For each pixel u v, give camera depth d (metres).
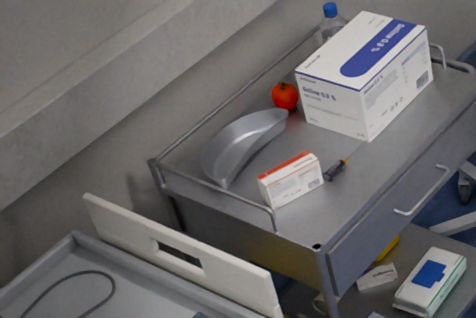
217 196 2.150
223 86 2.414
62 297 1.858
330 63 2.216
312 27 2.621
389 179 2.132
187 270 1.807
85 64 2.030
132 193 2.276
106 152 2.180
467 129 2.335
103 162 2.181
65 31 2.006
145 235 1.816
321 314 2.647
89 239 1.923
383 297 2.666
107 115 2.070
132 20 2.134
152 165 2.162
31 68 1.968
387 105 2.239
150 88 2.143
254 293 1.713
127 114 2.112
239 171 2.199
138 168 2.268
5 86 1.933
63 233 2.149
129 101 2.106
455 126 2.285
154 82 2.147
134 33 2.097
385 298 2.663
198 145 2.403
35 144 1.948
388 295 2.669
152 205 2.337
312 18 2.611
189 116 2.351
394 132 2.242
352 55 2.229
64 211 2.134
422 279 2.620
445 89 2.338
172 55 2.166
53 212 2.112
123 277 1.878
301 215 2.075
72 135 2.013
